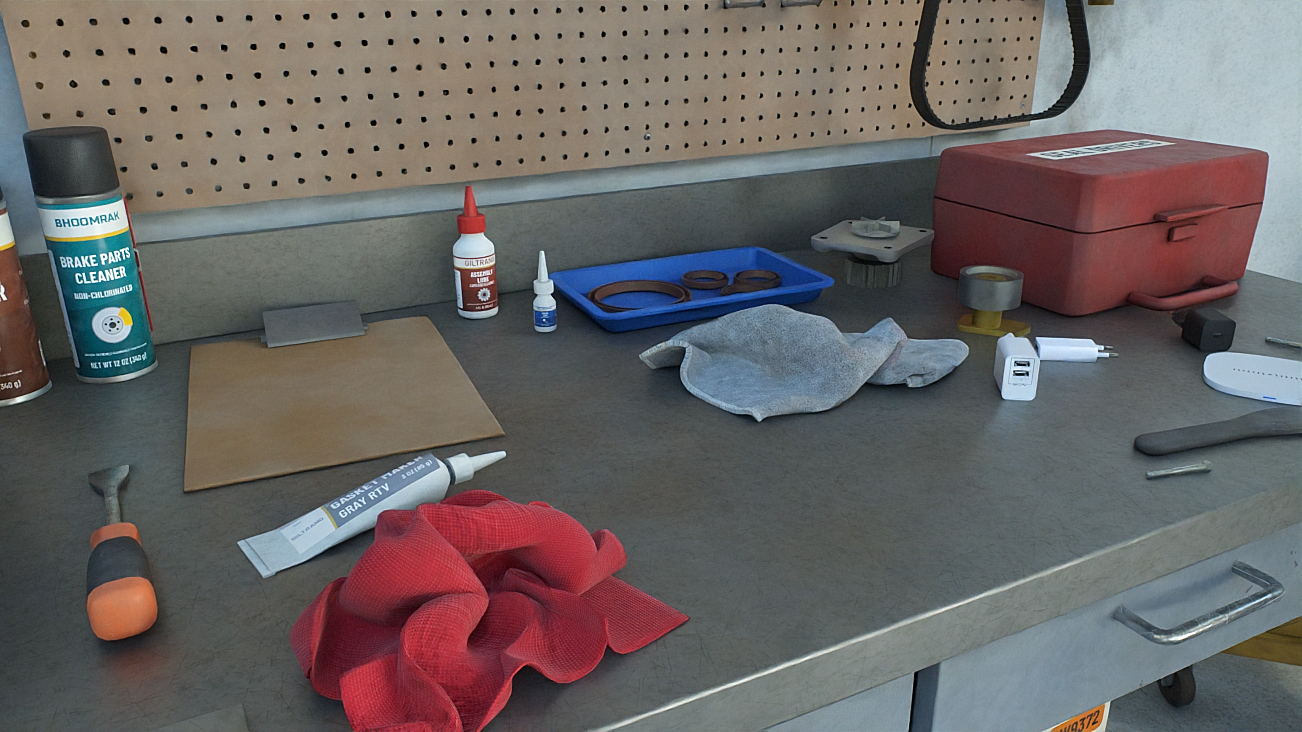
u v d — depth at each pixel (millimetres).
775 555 606
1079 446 741
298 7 930
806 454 733
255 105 940
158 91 900
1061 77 1427
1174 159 1043
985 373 879
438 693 457
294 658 518
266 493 686
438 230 1059
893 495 674
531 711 479
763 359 858
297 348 946
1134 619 688
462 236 1011
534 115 1066
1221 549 671
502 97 1044
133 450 751
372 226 1026
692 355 853
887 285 1125
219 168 943
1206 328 916
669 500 671
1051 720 708
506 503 551
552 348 949
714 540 622
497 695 457
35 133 813
